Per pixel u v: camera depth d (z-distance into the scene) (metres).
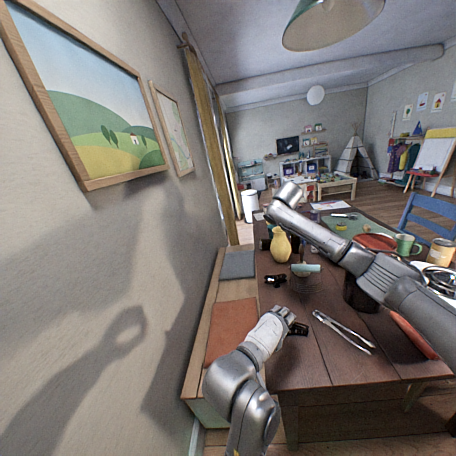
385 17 1.836
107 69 0.586
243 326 0.937
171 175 1.006
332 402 0.944
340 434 0.833
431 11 1.812
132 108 0.702
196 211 1.351
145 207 0.723
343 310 0.636
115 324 0.501
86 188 0.451
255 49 2.107
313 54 2.490
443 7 1.760
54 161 0.397
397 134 3.918
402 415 0.848
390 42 2.448
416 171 3.194
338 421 0.874
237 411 0.267
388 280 0.350
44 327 0.337
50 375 0.334
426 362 0.453
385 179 4.195
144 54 0.874
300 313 0.656
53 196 0.387
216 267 1.524
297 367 0.500
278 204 0.514
